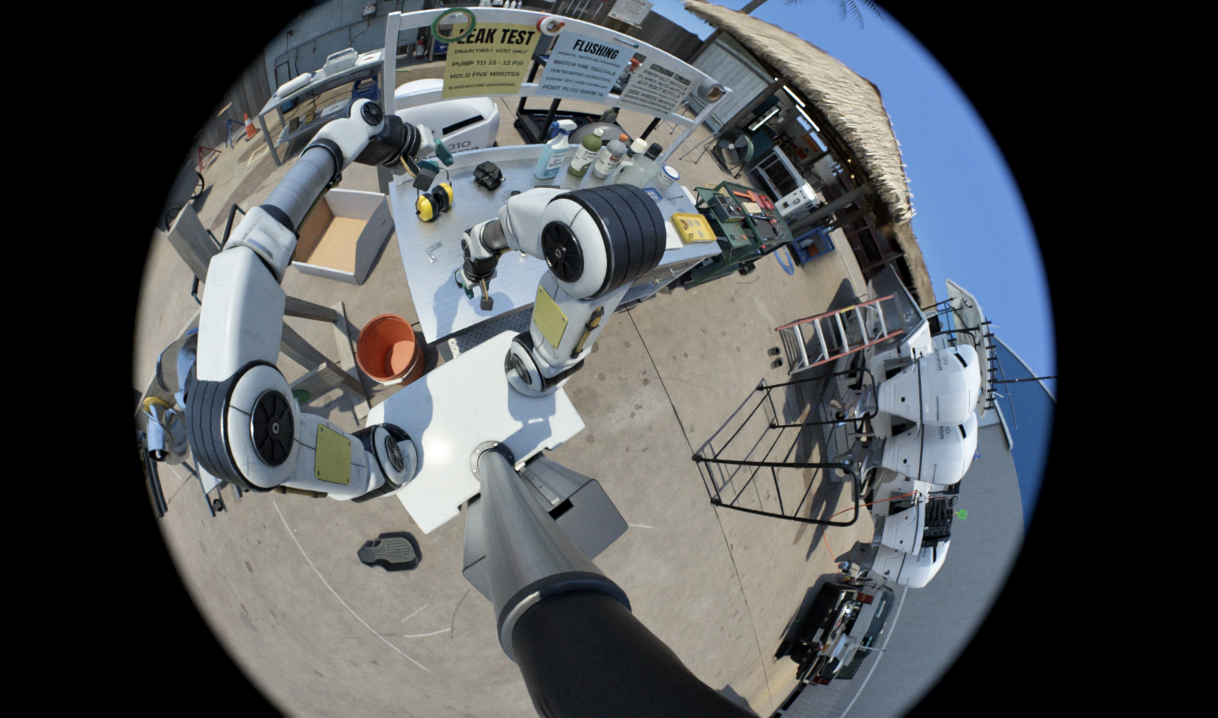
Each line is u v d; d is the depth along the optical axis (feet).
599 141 2.645
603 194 0.549
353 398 3.468
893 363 5.556
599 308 0.819
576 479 1.037
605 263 0.574
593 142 2.629
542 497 1.031
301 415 0.428
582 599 0.212
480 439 1.565
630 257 0.599
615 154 2.911
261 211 0.176
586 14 5.749
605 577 0.263
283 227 0.258
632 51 1.495
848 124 4.936
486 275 1.606
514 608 0.203
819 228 10.524
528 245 0.807
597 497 0.948
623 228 0.557
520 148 2.668
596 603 0.207
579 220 0.534
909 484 5.184
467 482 1.475
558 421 1.803
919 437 4.041
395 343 4.063
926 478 3.312
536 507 0.524
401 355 4.099
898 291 8.803
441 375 1.528
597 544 0.909
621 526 0.964
